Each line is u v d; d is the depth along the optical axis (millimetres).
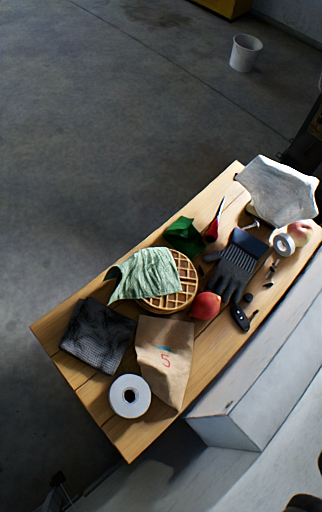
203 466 579
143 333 817
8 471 1191
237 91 2861
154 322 829
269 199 945
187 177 2263
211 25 3642
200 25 3638
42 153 2444
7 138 2550
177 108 2727
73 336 821
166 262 888
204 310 803
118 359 778
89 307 874
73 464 1209
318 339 562
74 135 2555
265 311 841
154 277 860
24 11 3906
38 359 1527
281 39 3463
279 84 2923
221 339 802
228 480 455
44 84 2969
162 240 1016
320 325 580
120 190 2214
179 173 2288
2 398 1400
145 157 2394
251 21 3726
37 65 3162
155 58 3203
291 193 888
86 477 1174
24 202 2170
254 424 478
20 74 3076
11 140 2536
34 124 2643
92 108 2748
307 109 2688
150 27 3601
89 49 3321
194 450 701
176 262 891
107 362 773
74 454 1236
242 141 2465
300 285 829
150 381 724
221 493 435
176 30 3559
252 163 961
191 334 809
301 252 951
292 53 3276
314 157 1843
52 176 2305
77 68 3114
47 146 2488
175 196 2164
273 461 403
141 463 952
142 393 698
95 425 1316
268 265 933
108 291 914
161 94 2847
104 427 679
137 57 3217
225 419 507
